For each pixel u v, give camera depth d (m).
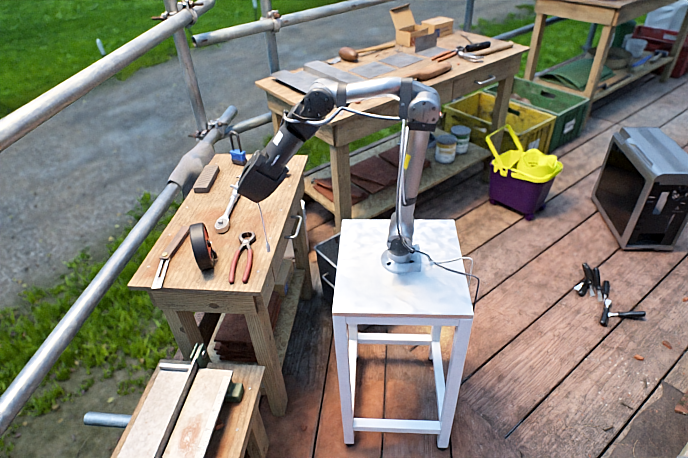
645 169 2.036
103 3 20.146
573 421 1.568
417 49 2.308
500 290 2.068
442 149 2.502
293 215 1.576
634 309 1.947
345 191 2.000
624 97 3.672
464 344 1.153
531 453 1.490
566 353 1.786
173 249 1.290
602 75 3.417
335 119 1.732
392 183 2.393
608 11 2.772
